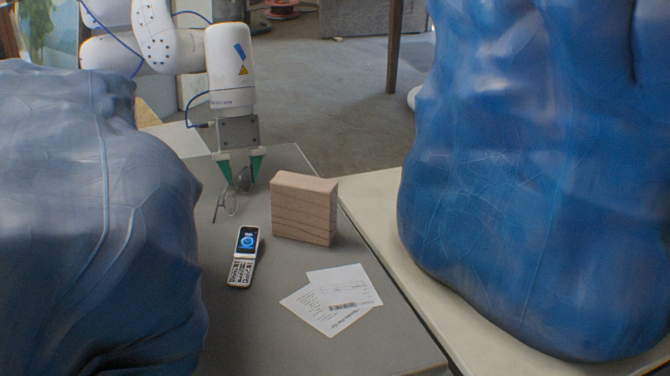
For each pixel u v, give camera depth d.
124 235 0.509
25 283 0.473
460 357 0.730
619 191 0.601
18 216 0.482
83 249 0.491
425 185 0.818
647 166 0.571
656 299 0.632
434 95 0.828
